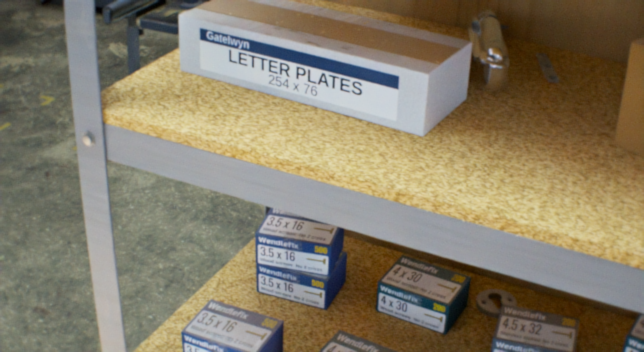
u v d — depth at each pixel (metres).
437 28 1.061
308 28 0.869
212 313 1.047
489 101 0.885
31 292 3.152
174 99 0.865
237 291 1.162
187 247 3.442
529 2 1.019
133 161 0.848
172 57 0.957
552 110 0.874
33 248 3.392
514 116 0.858
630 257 0.663
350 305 1.144
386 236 0.756
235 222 3.606
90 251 0.929
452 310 1.094
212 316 1.042
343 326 1.108
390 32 0.868
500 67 0.891
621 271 0.671
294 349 1.067
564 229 0.686
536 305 1.154
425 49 0.832
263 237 1.113
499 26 0.956
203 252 3.417
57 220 3.570
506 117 0.855
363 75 0.816
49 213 3.613
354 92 0.829
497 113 0.862
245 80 0.888
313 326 1.106
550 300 1.164
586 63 0.988
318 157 0.773
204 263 3.355
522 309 1.071
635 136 0.794
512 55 0.996
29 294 3.141
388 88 0.809
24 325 2.990
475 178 0.751
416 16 1.092
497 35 0.923
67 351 2.888
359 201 0.752
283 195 0.785
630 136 0.798
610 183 0.752
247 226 3.584
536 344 1.015
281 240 1.109
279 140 0.798
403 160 0.773
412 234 0.743
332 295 1.145
